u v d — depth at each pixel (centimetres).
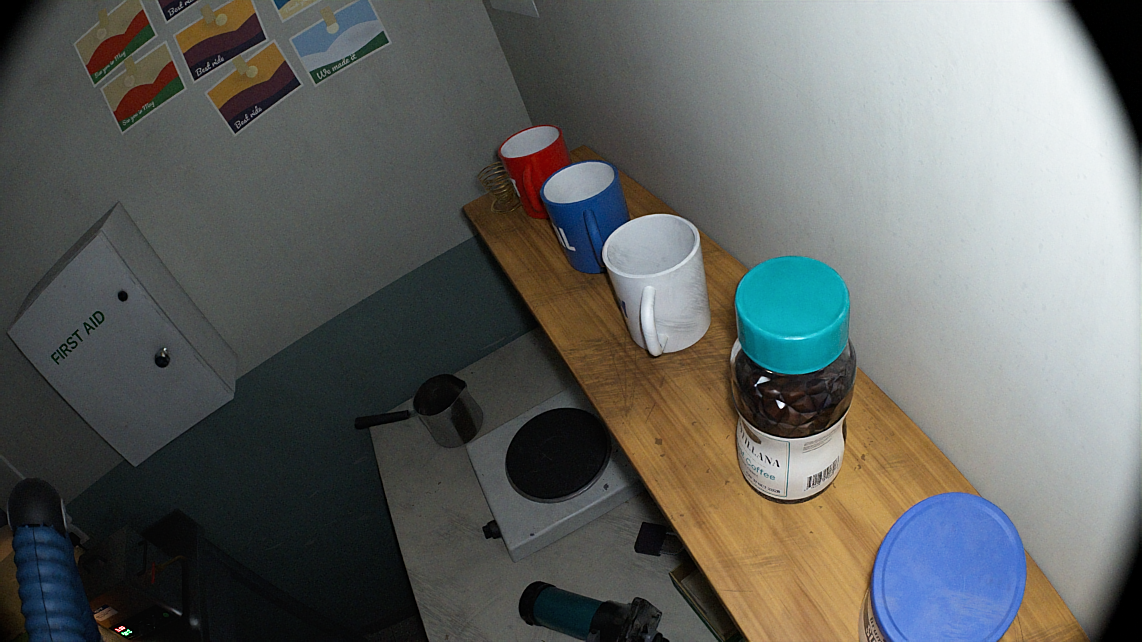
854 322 40.9
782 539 35.9
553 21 64.8
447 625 89.2
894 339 36.4
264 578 149.9
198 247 91.6
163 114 74.8
